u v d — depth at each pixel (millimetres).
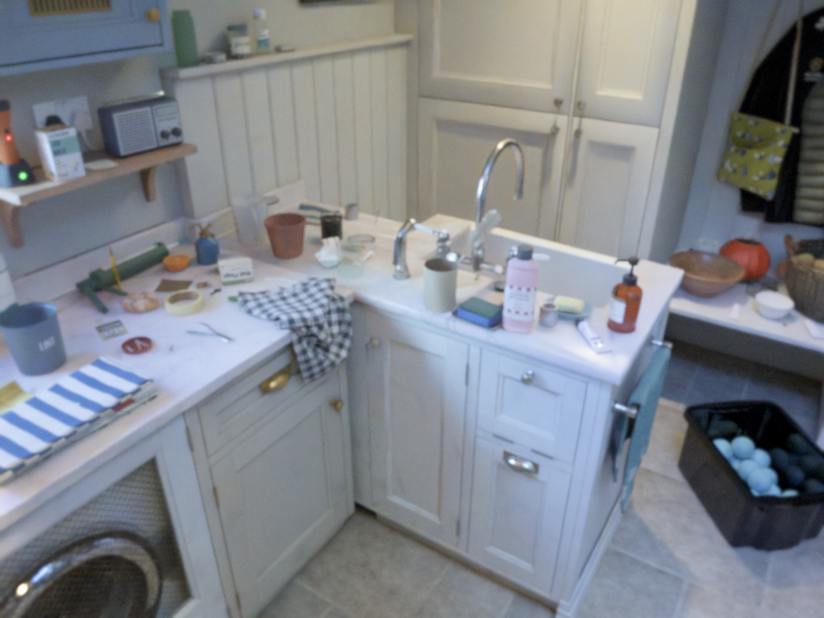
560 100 2352
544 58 2369
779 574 1975
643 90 2215
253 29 2016
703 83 2511
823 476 2067
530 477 1654
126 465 1224
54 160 1406
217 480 1465
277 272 1792
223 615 1621
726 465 2036
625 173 2379
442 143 2760
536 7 2308
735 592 1919
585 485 1552
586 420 1472
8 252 1550
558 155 2482
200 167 1914
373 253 1883
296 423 1674
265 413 1552
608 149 2378
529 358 1489
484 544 1850
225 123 1949
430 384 1716
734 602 1888
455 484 1812
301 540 1855
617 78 2256
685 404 2756
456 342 1593
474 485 1770
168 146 1699
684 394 2820
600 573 1987
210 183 1963
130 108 1563
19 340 1287
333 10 2302
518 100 2479
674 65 2125
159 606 1497
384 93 2604
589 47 2252
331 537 2103
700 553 2052
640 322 1553
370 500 2073
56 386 1236
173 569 1428
